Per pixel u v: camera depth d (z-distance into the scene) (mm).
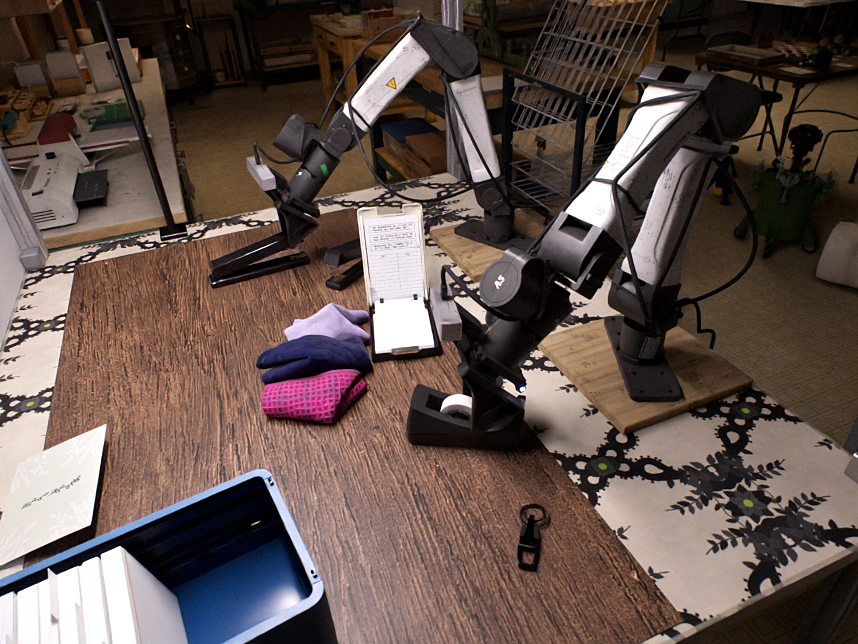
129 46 2995
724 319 2582
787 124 3232
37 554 701
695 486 733
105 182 1739
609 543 673
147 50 5722
